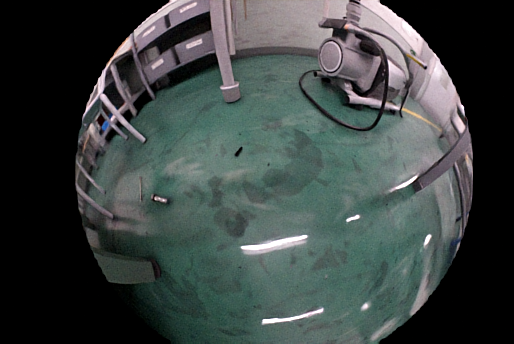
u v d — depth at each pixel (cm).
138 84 57.8
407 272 12.2
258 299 15.8
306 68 69.4
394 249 18.0
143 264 10.8
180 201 25.3
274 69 65.2
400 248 17.6
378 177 28.3
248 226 23.5
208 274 17.8
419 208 22.0
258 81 54.0
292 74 60.2
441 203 19.4
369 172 29.1
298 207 25.3
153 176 28.5
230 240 22.0
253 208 25.3
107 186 24.3
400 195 25.2
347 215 24.1
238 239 22.1
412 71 15.7
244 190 27.1
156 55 44.0
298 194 26.7
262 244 21.8
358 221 23.2
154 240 19.3
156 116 47.1
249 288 17.1
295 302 15.3
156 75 48.3
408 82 26.5
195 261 18.9
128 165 31.0
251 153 31.7
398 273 13.5
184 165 30.2
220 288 16.5
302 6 37.7
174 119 42.1
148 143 36.2
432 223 17.1
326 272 18.4
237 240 22.0
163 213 23.4
